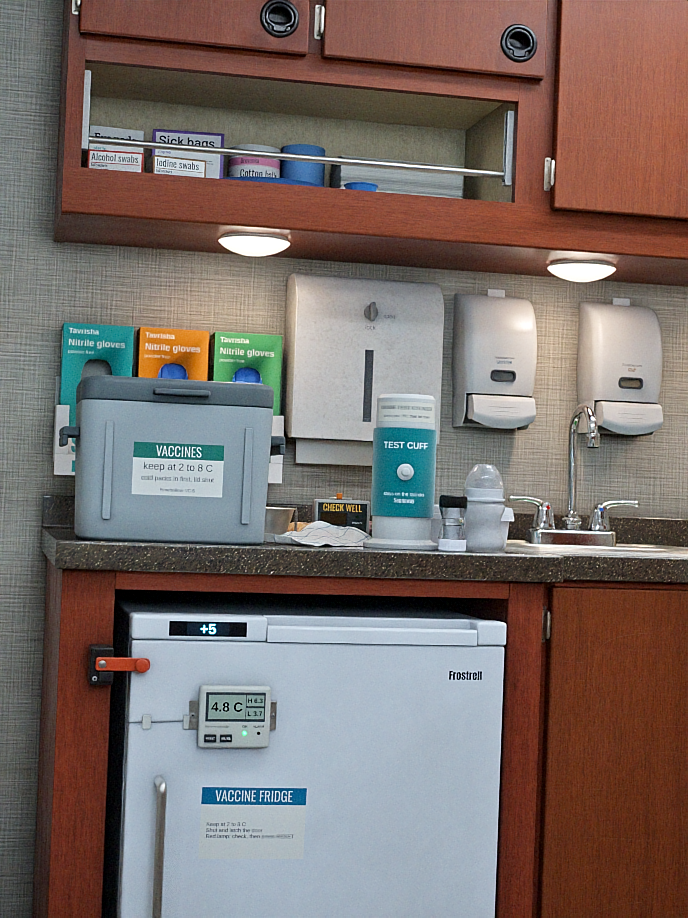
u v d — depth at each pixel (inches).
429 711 89.22
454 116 112.18
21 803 109.05
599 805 96.25
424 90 103.15
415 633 89.02
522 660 92.41
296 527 98.12
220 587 88.58
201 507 88.69
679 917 97.30
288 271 113.64
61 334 110.06
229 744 85.80
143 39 98.79
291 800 87.41
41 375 109.72
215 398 88.77
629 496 119.16
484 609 96.67
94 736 86.94
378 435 93.41
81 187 98.20
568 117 104.45
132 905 85.44
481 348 112.61
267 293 113.29
